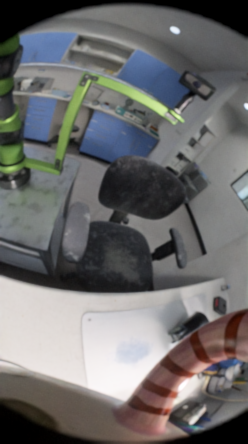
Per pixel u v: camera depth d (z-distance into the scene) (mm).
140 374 153
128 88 203
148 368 170
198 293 401
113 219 836
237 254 562
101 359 155
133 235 789
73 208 436
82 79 163
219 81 575
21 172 361
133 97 227
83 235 398
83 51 467
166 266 1530
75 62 620
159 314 282
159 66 770
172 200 619
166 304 310
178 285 905
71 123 277
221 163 2043
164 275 1078
